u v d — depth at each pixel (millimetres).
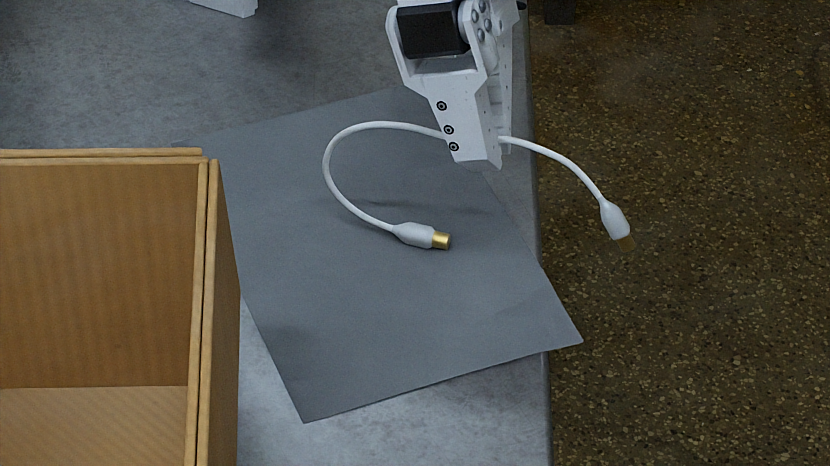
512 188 998
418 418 885
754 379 1937
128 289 840
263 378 900
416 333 922
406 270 952
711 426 1891
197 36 1080
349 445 873
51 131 1020
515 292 944
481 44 848
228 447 749
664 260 2055
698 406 1909
